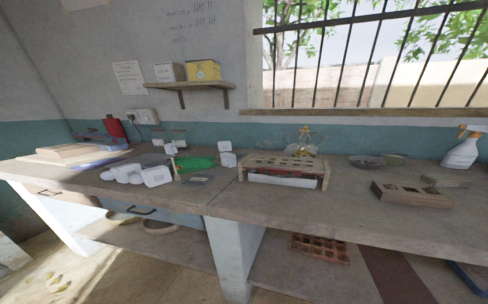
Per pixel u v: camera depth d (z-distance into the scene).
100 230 0.957
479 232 0.321
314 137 0.857
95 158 0.784
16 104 1.060
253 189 0.493
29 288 0.859
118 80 0.990
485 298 0.611
